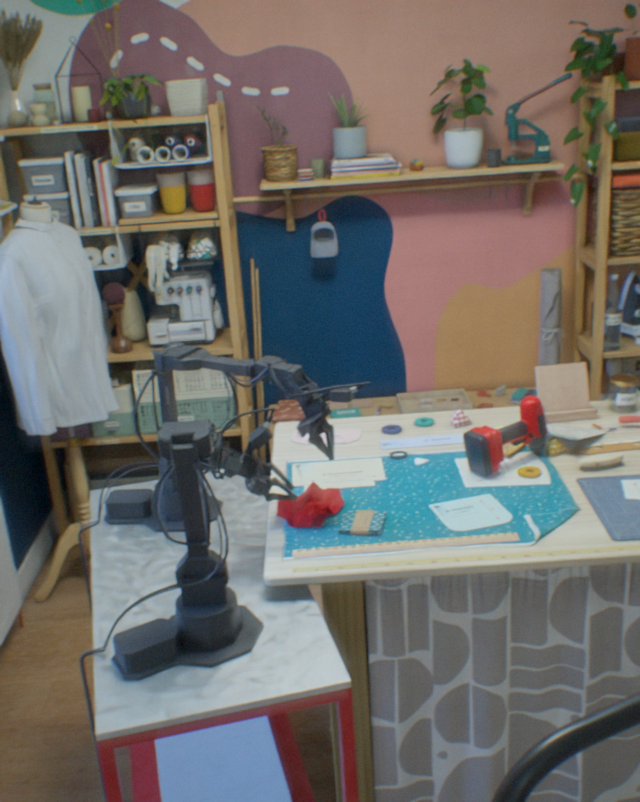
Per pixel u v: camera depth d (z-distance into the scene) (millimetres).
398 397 4067
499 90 3747
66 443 3883
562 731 941
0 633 3164
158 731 1643
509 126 3675
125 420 3875
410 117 3779
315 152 3824
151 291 3994
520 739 2244
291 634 1854
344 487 2337
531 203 3891
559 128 3803
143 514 2355
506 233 3953
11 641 3415
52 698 3085
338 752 2221
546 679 2171
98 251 3662
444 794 2300
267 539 2116
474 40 3679
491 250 3978
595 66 3410
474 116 3781
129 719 1644
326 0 3620
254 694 1685
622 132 3500
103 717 1654
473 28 3663
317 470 2444
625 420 2562
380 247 3967
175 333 3785
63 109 3751
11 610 3287
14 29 3398
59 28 3643
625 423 2607
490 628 2097
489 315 4080
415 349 4131
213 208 3625
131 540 2271
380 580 2059
